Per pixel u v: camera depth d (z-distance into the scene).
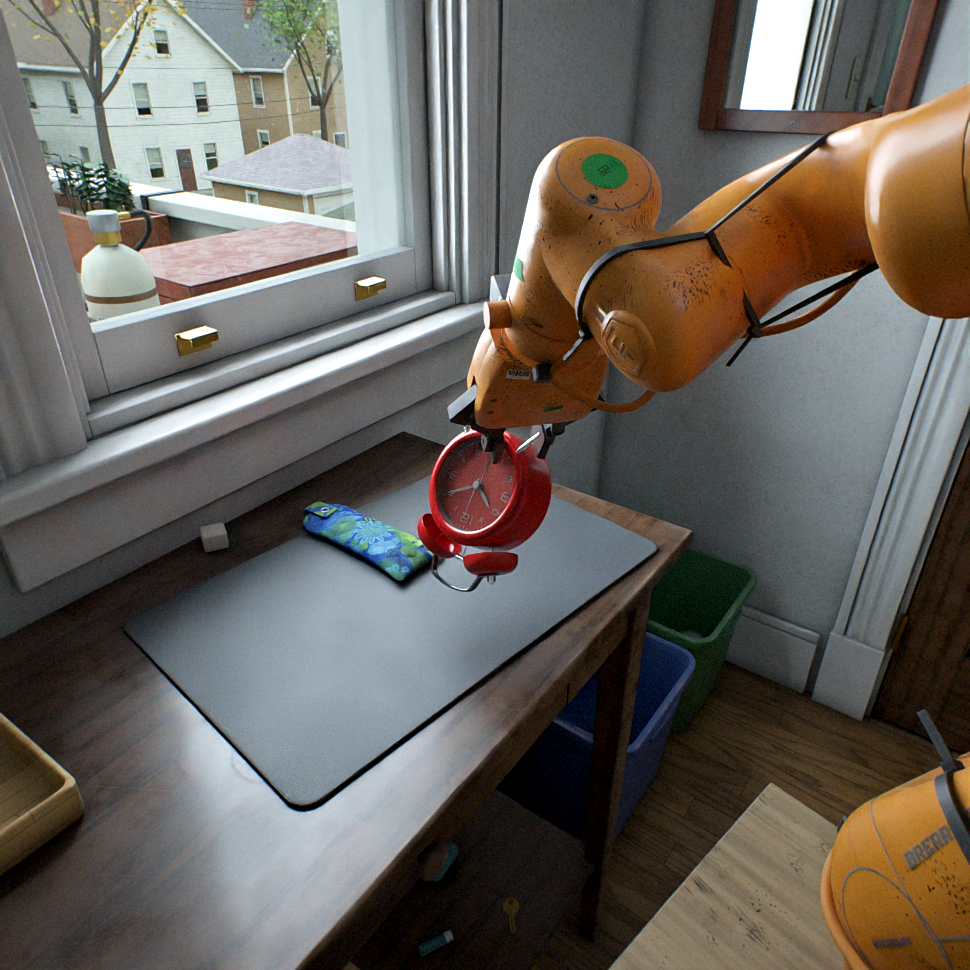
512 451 0.685
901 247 0.288
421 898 1.146
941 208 0.272
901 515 1.486
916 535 1.484
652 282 0.393
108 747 0.634
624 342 0.411
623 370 0.428
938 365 1.348
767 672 1.818
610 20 1.336
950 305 0.296
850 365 1.448
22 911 0.517
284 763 0.613
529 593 0.804
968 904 0.285
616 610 0.787
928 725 0.320
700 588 1.785
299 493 0.993
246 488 0.979
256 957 0.490
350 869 0.540
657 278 0.393
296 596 0.799
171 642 0.737
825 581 1.655
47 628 0.762
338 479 1.026
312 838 0.561
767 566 1.723
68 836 0.564
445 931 1.093
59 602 0.819
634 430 1.787
